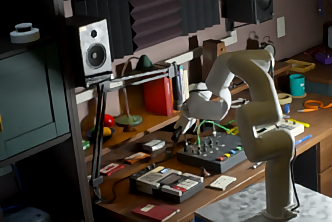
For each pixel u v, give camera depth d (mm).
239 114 2432
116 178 3047
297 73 3961
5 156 2405
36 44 2416
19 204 2865
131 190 2928
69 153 2644
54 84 2503
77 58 2841
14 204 2881
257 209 2601
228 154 3032
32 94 2449
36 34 2447
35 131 2479
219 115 2817
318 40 4466
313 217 2504
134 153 3280
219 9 3730
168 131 3494
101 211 2830
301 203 2610
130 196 2878
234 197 2707
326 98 3725
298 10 4251
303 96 3774
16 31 2442
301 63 4083
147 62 3027
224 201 2684
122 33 3251
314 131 3328
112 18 3183
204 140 3218
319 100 3706
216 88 2682
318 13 4415
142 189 2892
